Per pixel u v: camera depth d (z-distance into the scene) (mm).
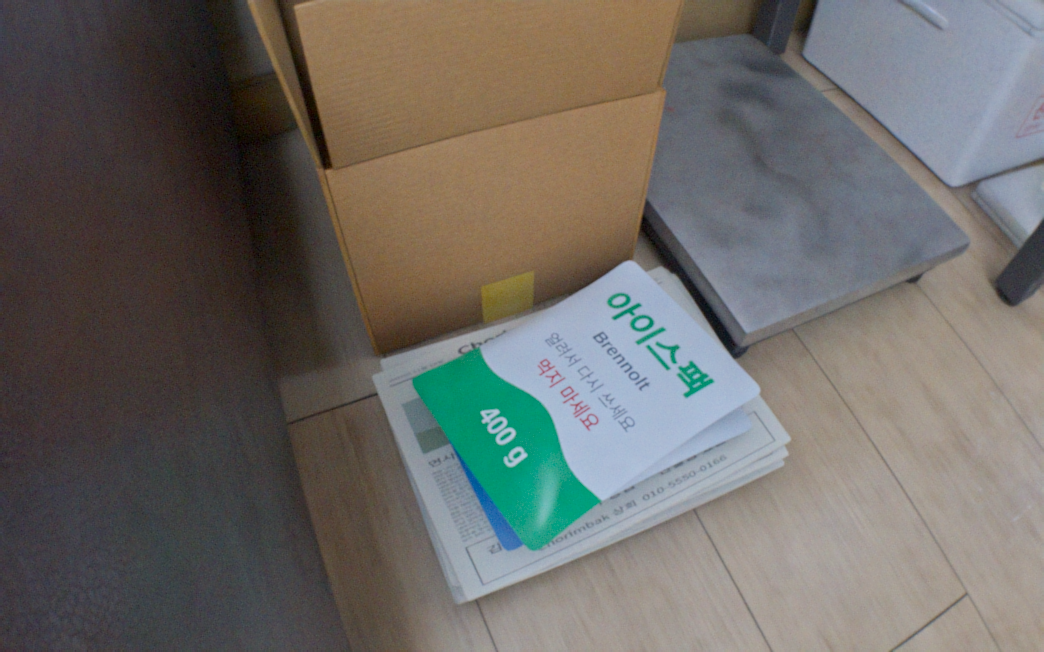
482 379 432
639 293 480
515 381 428
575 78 396
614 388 423
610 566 453
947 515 467
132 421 136
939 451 502
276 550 226
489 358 442
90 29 165
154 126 231
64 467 96
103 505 106
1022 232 641
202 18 447
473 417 418
